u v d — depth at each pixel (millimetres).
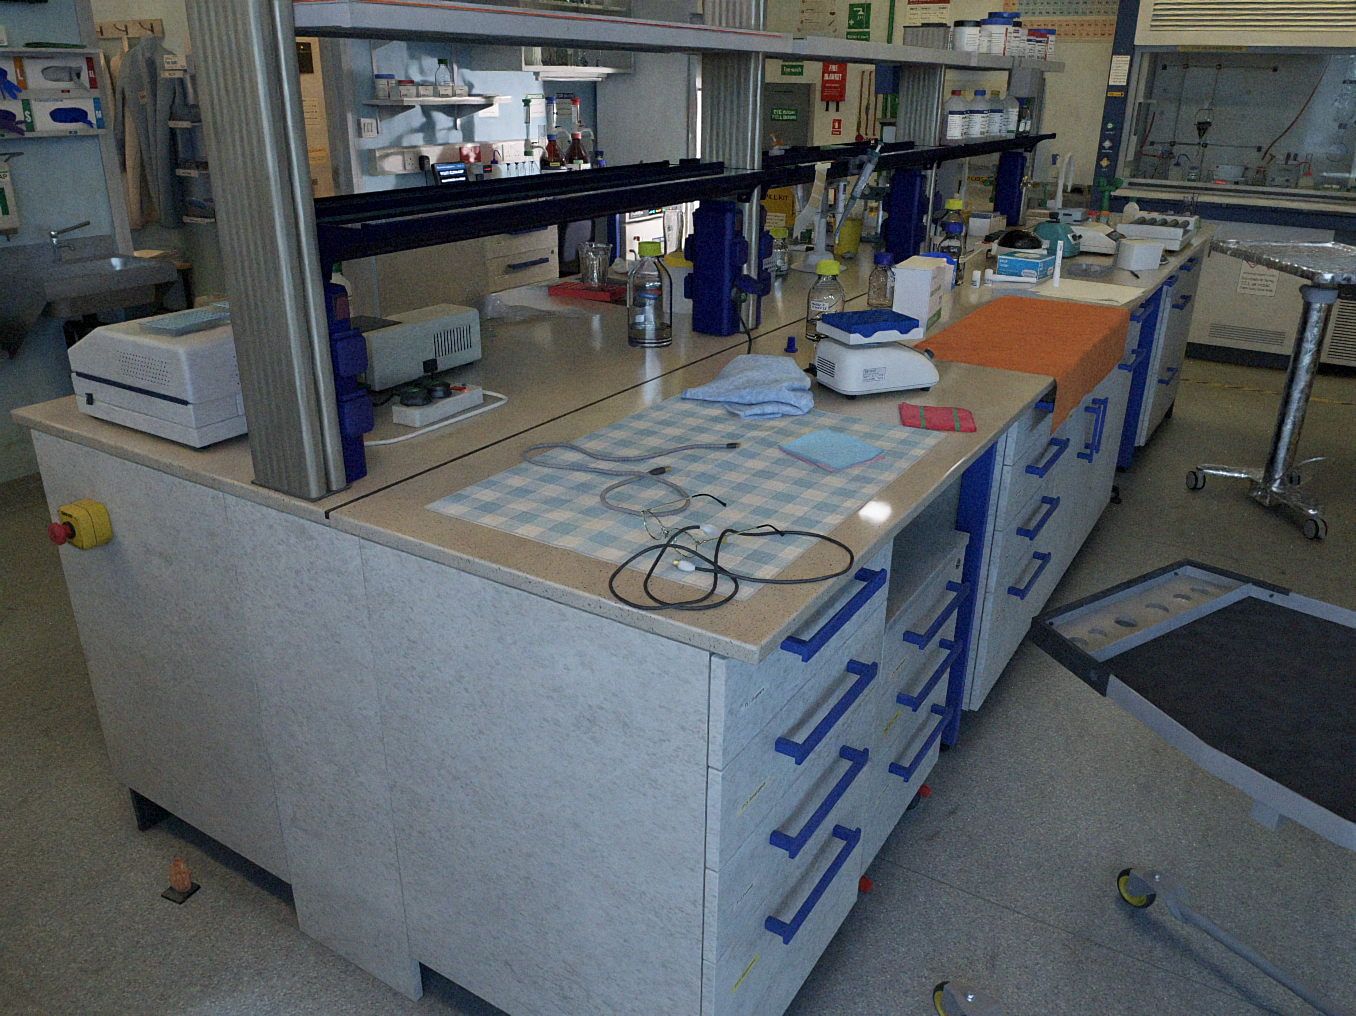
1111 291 3031
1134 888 1945
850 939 1888
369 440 1710
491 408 1878
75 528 1739
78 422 1783
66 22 3504
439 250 4651
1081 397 2410
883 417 1860
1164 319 3961
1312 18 5084
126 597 1832
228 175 1335
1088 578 3287
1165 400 4506
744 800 1267
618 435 1745
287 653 1604
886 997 1767
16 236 3518
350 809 1653
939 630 1976
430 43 4898
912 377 1980
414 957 1694
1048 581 2846
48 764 2331
